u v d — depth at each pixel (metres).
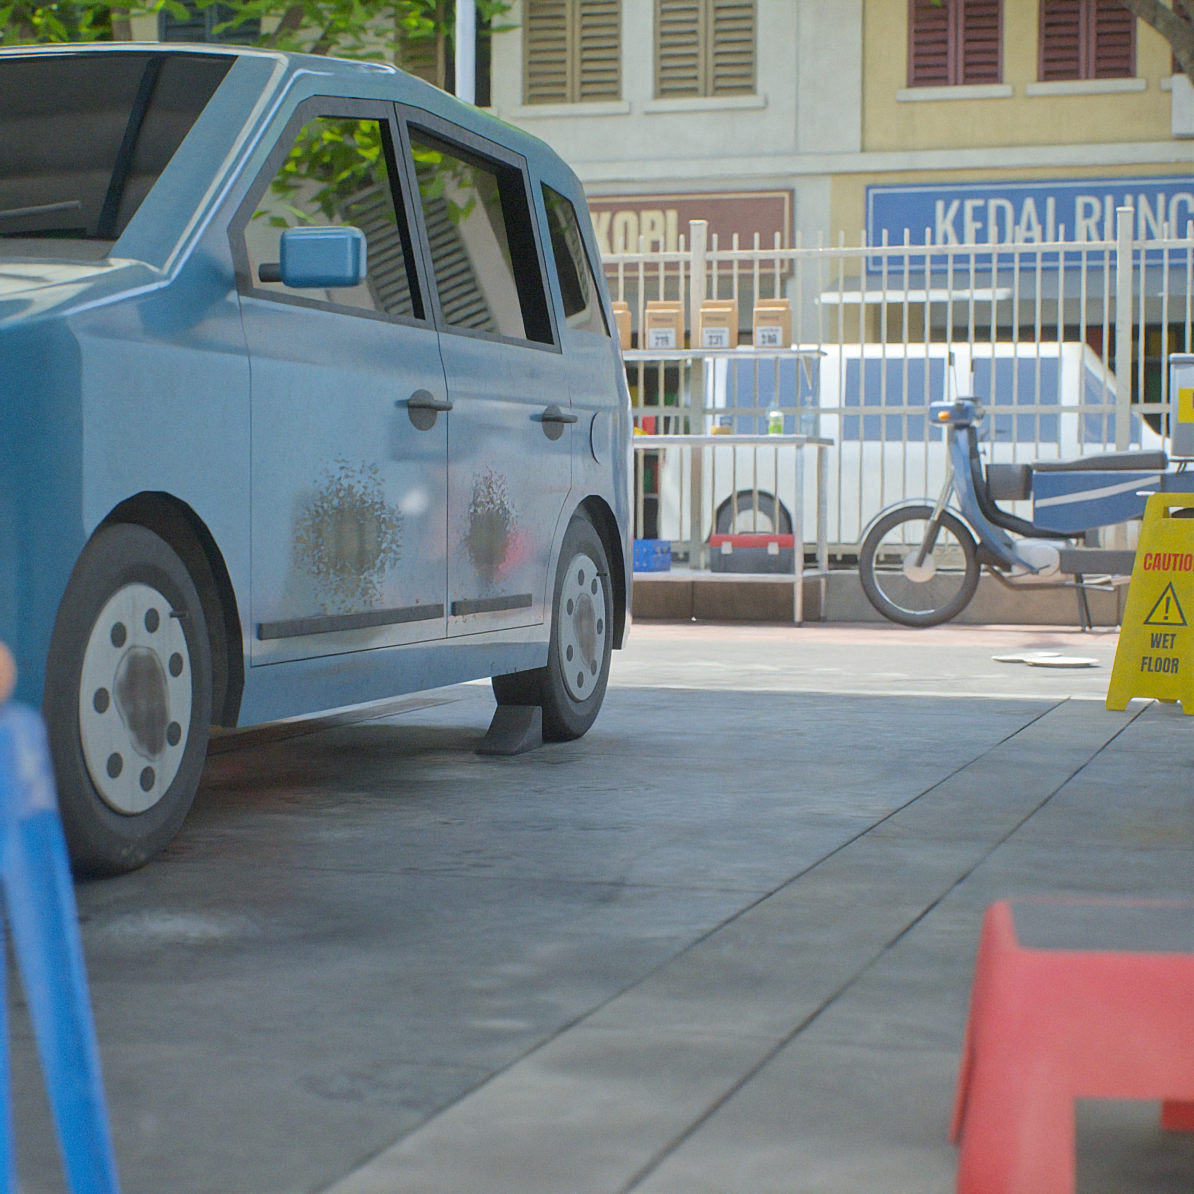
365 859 4.049
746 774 5.321
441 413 5.060
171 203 4.115
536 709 5.826
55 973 1.720
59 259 3.948
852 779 5.234
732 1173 2.174
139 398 3.817
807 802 4.834
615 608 6.399
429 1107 2.404
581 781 5.176
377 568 4.746
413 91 5.223
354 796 4.900
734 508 12.148
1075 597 11.616
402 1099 2.436
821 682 8.000
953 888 3.760
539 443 5.661
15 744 1.563
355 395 4.630
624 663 8.865
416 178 5.148
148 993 2.950
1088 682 8.049
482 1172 2.173
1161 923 2.171
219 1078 2.520
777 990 2.984
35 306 3.558
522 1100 2.434
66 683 3.665
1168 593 6.946
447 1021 2.799
